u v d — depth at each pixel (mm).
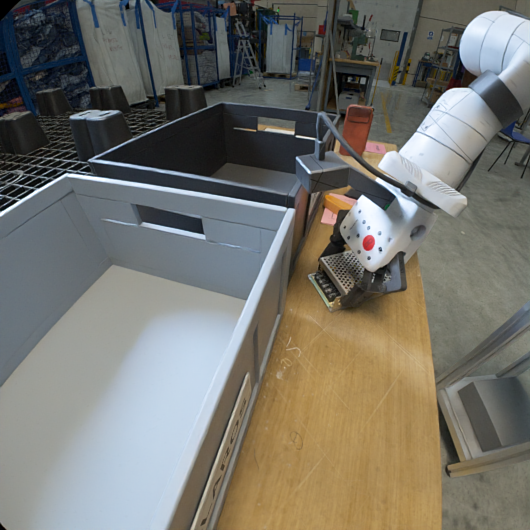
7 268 237
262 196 267
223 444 150
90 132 599
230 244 283
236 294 348
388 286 290
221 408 121
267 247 271
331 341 322
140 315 326
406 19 7722
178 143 479
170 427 234
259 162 661
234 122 609
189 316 328
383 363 302
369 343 321
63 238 298
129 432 227
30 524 157
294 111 548
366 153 827
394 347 318
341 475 219
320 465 225
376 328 338
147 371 273
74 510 175
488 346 665
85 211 318
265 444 237
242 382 182
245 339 142
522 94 187
